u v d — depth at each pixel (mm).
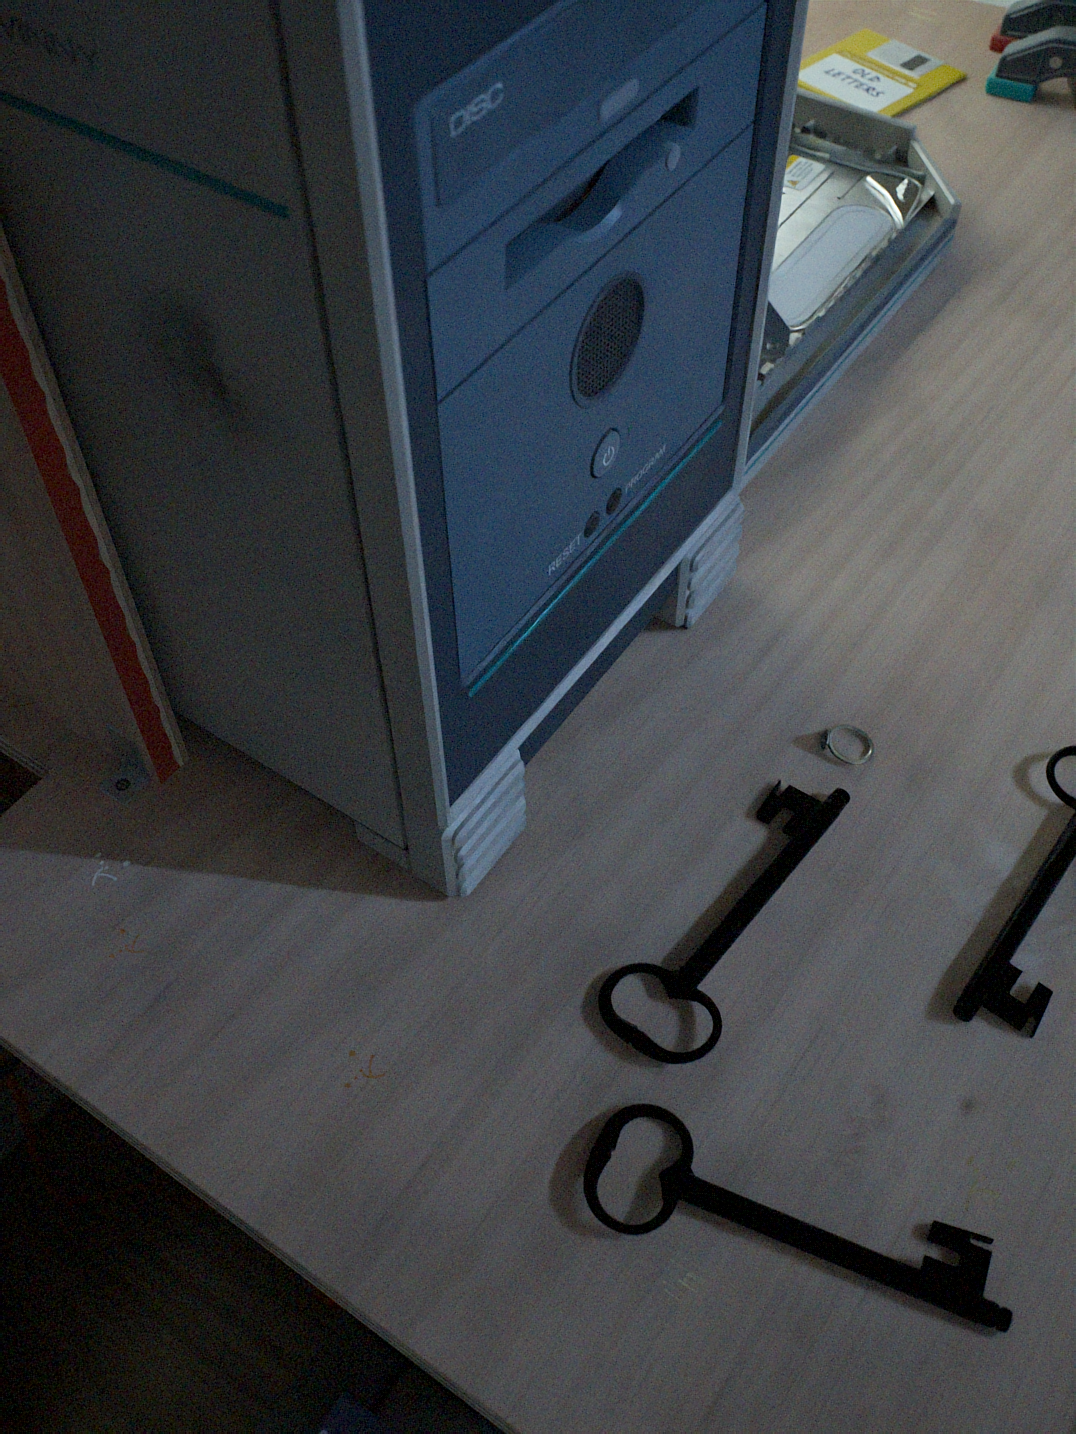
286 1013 536
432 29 312
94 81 344
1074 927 554
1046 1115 506
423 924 559
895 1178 493
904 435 736
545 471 465
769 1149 500
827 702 626
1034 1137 501
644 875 571
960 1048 523
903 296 797
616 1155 499
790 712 622
